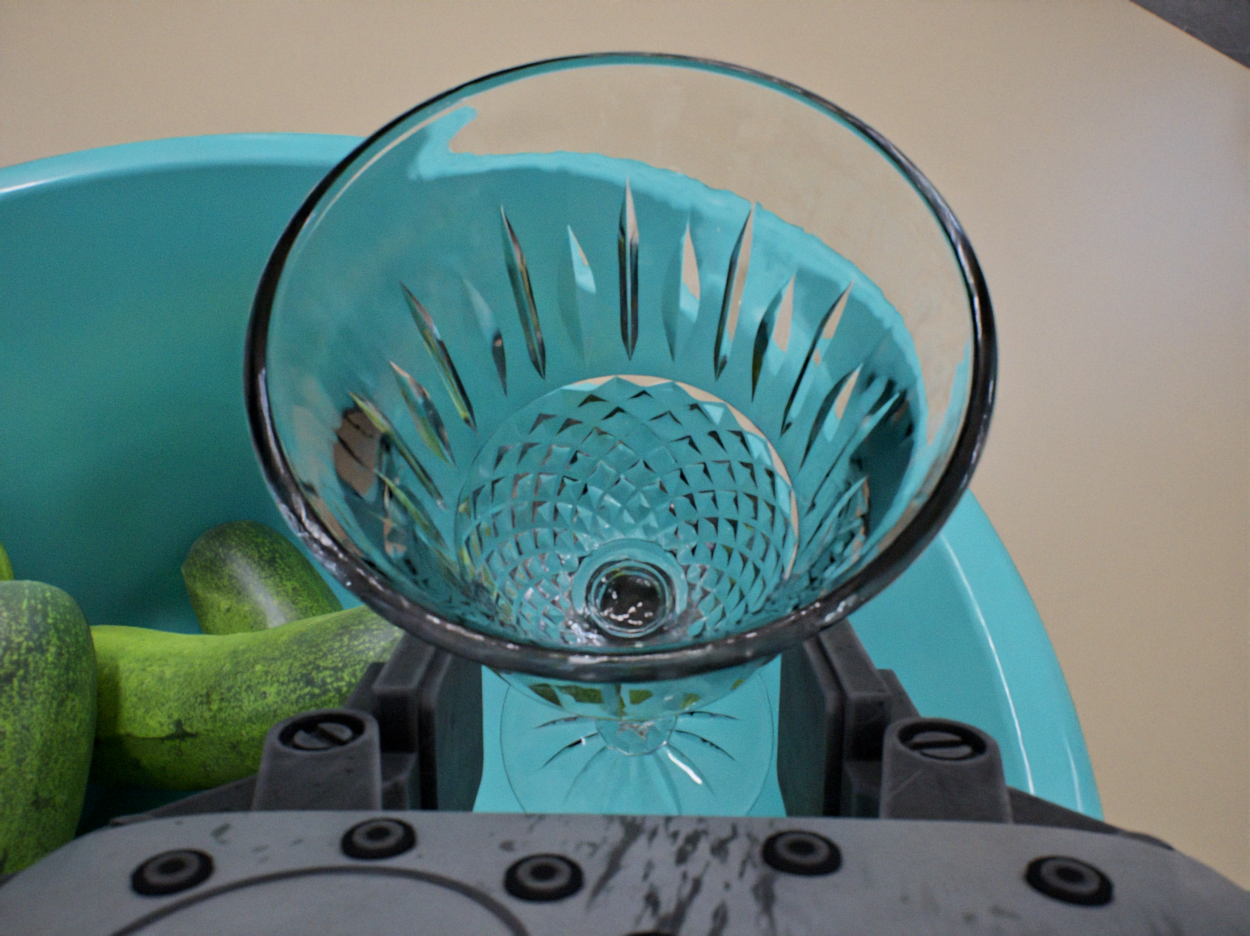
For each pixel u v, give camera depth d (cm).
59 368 30.3
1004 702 20.2
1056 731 19.8
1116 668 36.2
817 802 12.7
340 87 52.6
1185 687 35.9
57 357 30.1
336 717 12.0
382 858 7.7
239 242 29.5
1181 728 35.1
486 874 7.4
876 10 58.1
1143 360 44.3
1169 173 51.2
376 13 56.2
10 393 30.0
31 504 32.4
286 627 26.2
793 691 14.6
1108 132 52.8
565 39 55.5
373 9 56.4
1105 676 36.1
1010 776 19.7
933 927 6.8
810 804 13.2
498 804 32.6
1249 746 34.8
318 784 10.4
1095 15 58.7
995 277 46.7
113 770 27.8
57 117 50.5
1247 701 35.7
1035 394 43.0
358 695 13.8
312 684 24.2
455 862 7.6
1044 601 37.6
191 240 29.2
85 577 34.4
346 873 7.5
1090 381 43.5
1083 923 7.0
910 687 23.1
